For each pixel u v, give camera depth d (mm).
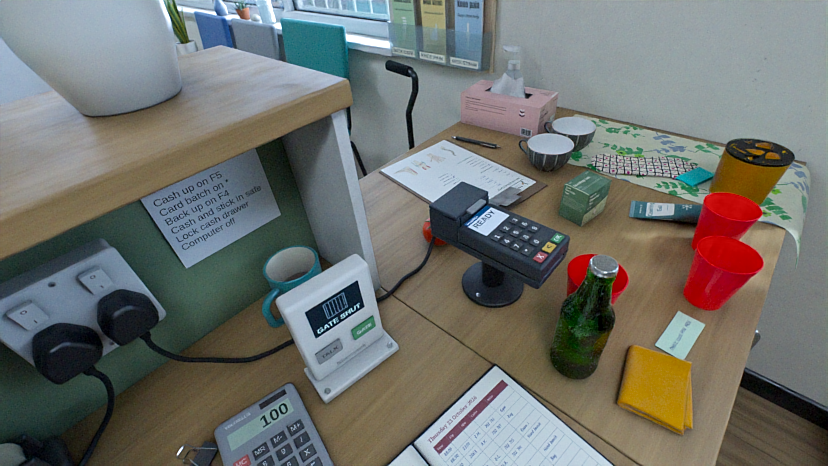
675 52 879
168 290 519
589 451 416
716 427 436
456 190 584
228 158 354
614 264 390
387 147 1818
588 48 999
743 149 687
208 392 516
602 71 1005
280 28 1841
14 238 265
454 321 574
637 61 940
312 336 450
